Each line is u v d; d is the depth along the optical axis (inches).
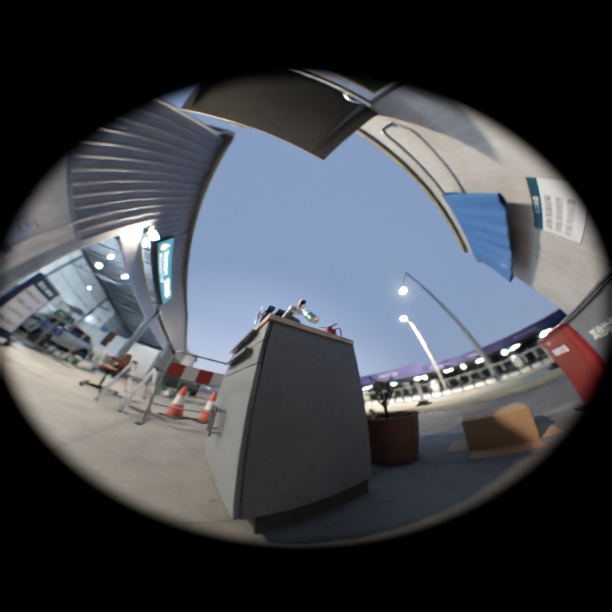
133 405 36.97
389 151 19.39
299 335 23.48
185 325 447.87
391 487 7.48
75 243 37.42
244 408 12.32
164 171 56.74
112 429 12.20
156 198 75.29
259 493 5.01
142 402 48.55
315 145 16.22
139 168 37.84
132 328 478.88
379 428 21.17
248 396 13.16
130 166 31.27
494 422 11.15
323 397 17.41
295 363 19.21
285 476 7.40
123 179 35.66
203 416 48.34
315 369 20.30
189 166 71.27
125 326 447.05
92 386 31.91
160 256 139.57
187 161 63.85
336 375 21.60
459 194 17.13
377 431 20.95
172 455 12.81
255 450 8.78
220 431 14.52
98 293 255.60
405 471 11.00
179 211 117.91
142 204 68.32
